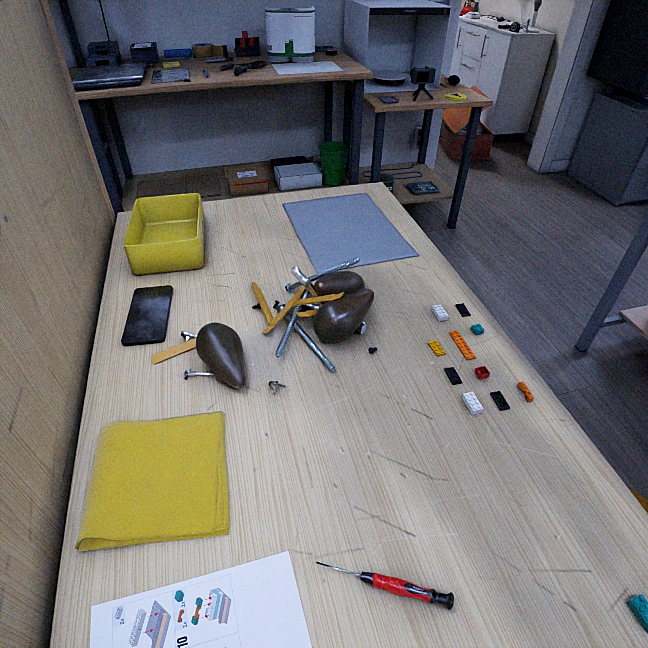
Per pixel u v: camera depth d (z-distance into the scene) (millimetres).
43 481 485
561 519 505
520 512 512
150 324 736
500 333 740
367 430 596
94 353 696
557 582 454
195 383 653
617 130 2817
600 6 2567
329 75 1882
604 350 1911
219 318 761
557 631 419
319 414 615
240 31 2222
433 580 457
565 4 3109
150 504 508
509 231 2655
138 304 774
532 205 2914
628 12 2475
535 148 3290
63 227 689
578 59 2767
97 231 881
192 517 497
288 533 493
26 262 538
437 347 710
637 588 447
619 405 1687
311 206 1059
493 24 3483
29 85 626
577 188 3129
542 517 507
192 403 626
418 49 2388
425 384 657
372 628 424
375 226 992
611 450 1538
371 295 712
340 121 2675
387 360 692
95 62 1946
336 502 521
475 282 2268
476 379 665
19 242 527
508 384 658
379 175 2302
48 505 485
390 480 542
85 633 414
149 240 938
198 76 1853
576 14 2683
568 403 1694
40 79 675
